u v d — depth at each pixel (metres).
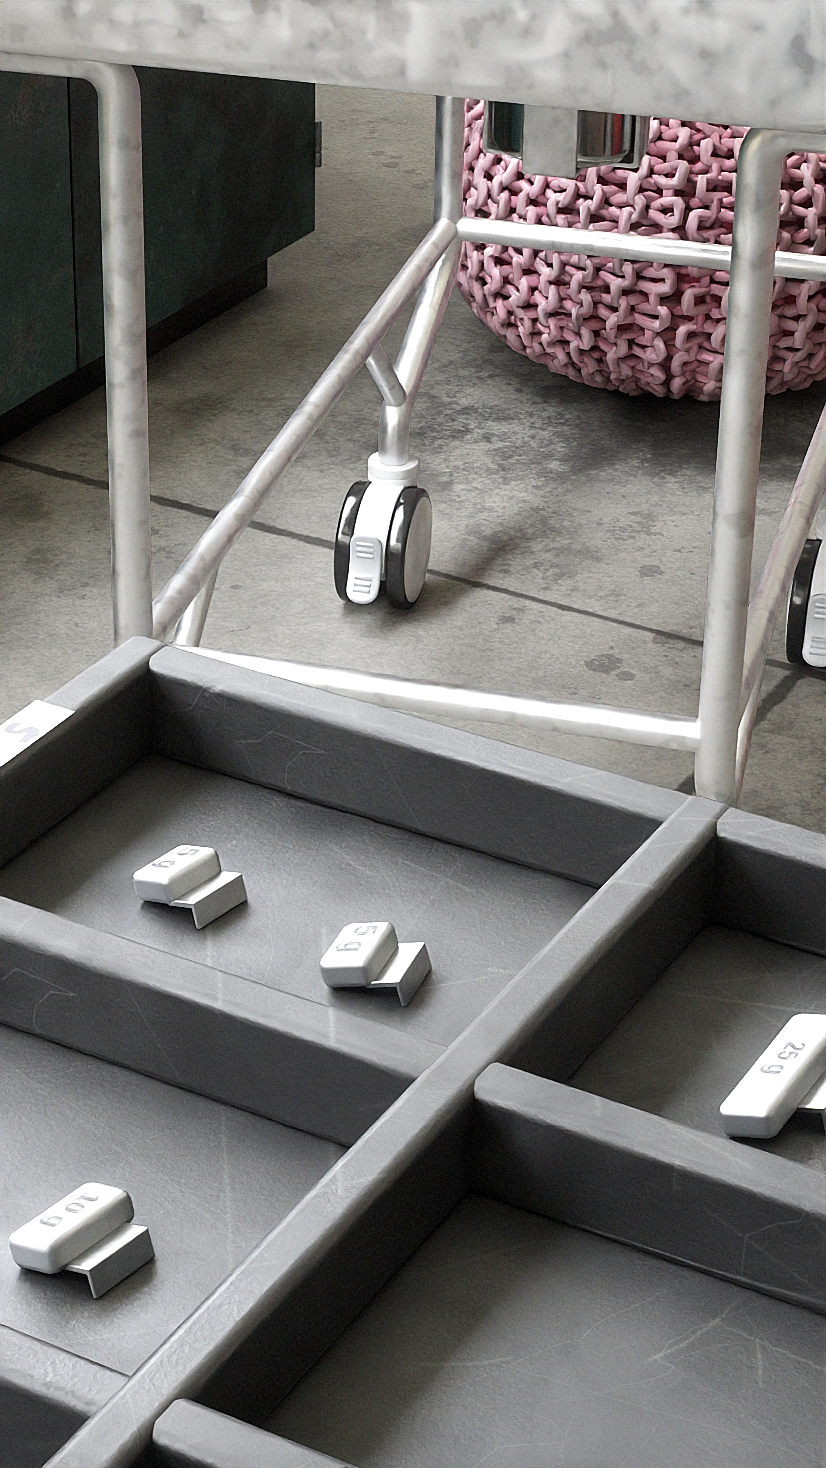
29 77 2.787
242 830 0.718
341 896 0.694
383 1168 0.568
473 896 0.695
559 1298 0.577
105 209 1.919
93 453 2.997
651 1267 0.585
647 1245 0.585
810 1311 0.575
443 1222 0.595
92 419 3.066
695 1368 0.560
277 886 0.697
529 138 2.196
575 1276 0.582
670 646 2.678
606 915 0.642
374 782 0.715
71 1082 0.632
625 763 2.504
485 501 2.921
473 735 0.707
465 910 0.690
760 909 0.677
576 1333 0.568
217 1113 0.624
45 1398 0.516
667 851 0.664
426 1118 0.581
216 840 0.714
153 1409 0.511
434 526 2.872
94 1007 0.631
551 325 3.001
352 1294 0.564
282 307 3.327
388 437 2.687
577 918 0.641
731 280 1.841
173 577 2.157
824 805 2.453
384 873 0.703
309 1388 0.554
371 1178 0.565
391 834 0.717
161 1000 0.621
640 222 2.916
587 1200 0.588
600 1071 0.639
